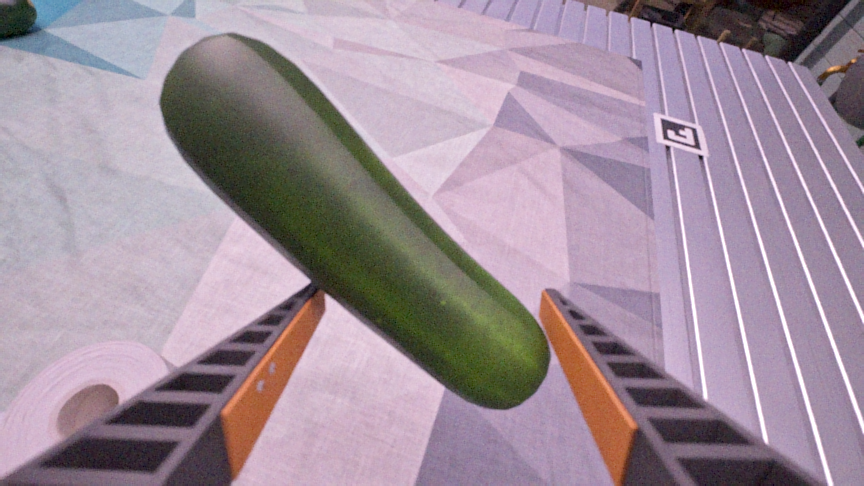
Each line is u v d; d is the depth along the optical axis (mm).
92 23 507
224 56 95
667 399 85
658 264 387
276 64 102
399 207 113
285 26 568
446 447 261
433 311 111
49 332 271
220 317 294
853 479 285
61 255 307
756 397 316
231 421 75
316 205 103
